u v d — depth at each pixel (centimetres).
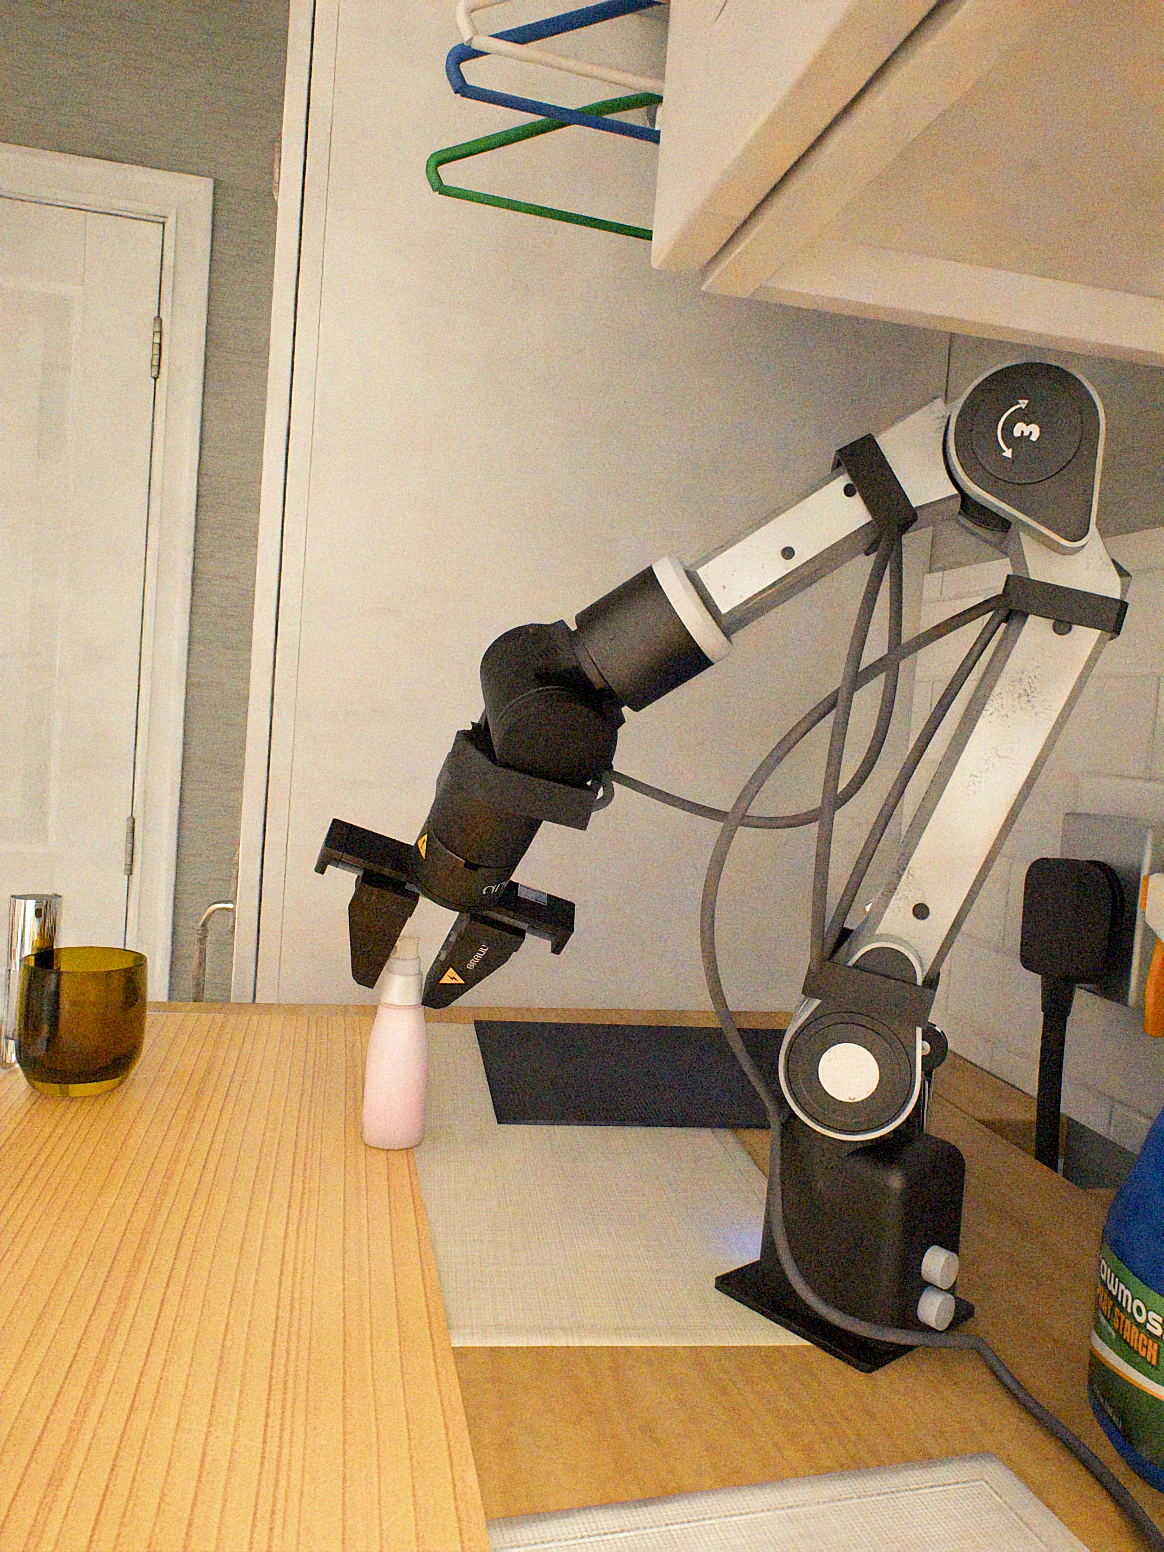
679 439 105.7
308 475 98.6
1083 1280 59.6
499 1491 40.1
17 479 178.7
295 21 96.2
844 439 109.3
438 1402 44.5
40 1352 45.8
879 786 112.7
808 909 111.9
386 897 64.0
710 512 106.9
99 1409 42.5
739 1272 56.5
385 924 66.1
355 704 100.9
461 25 59.3
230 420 184.5
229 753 188.1
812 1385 48.1
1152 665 80.2
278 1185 63.0
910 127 30.4
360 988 102.8
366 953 67.5
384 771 101.9
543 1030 97.1
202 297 180.7
